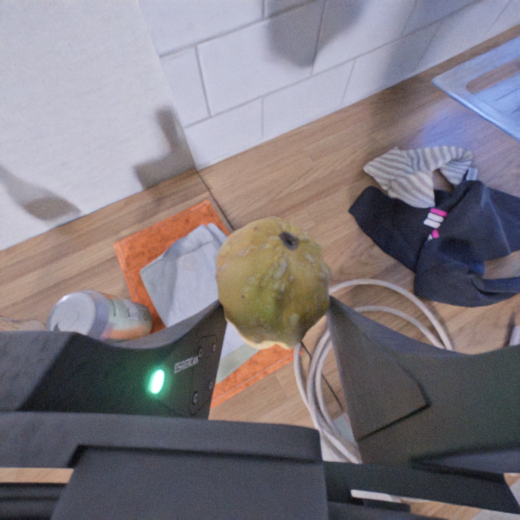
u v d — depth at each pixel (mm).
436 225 389
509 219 401
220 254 123
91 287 386
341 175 456
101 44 275
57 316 256
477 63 561
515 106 512
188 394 90
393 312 346
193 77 338
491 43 589
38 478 294
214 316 121
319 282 116
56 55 266
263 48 353
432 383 54
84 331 246
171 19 280
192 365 93
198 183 461
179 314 341
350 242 401
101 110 324
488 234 376
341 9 366
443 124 498
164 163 440
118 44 282
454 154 443
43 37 253
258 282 105
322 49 401
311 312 118
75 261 405
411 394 60
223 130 434
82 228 431
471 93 529
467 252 376
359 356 94
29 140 315
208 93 366
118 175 414
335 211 425
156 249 404
